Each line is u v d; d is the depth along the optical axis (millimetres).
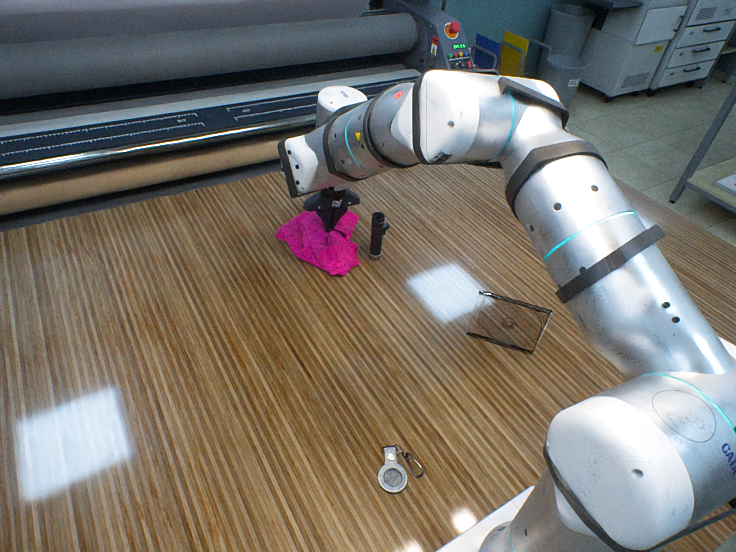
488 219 1357
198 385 890
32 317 977
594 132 3749
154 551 687
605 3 3555
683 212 2990
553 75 3675
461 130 515
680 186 2977
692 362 439
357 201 1147
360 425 856
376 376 936
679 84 4695
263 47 1578
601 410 404
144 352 935
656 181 3252
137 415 838
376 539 721
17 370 885
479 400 914
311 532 721
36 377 877
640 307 451
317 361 951
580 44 4002
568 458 431
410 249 1232
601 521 412
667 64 4139
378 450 824
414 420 872
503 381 951
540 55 4215
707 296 1187
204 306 1034
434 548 718
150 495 742
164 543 696
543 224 511
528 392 936
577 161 502
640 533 376
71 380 878
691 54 4191
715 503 389
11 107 1442
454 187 1468
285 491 762
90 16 1372
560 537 492
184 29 1577
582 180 494
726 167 3078
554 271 514
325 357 960
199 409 855
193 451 798
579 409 416
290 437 829
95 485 747
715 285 1220
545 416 900
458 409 896
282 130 1568
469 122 516
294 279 1117
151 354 933
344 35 1701
